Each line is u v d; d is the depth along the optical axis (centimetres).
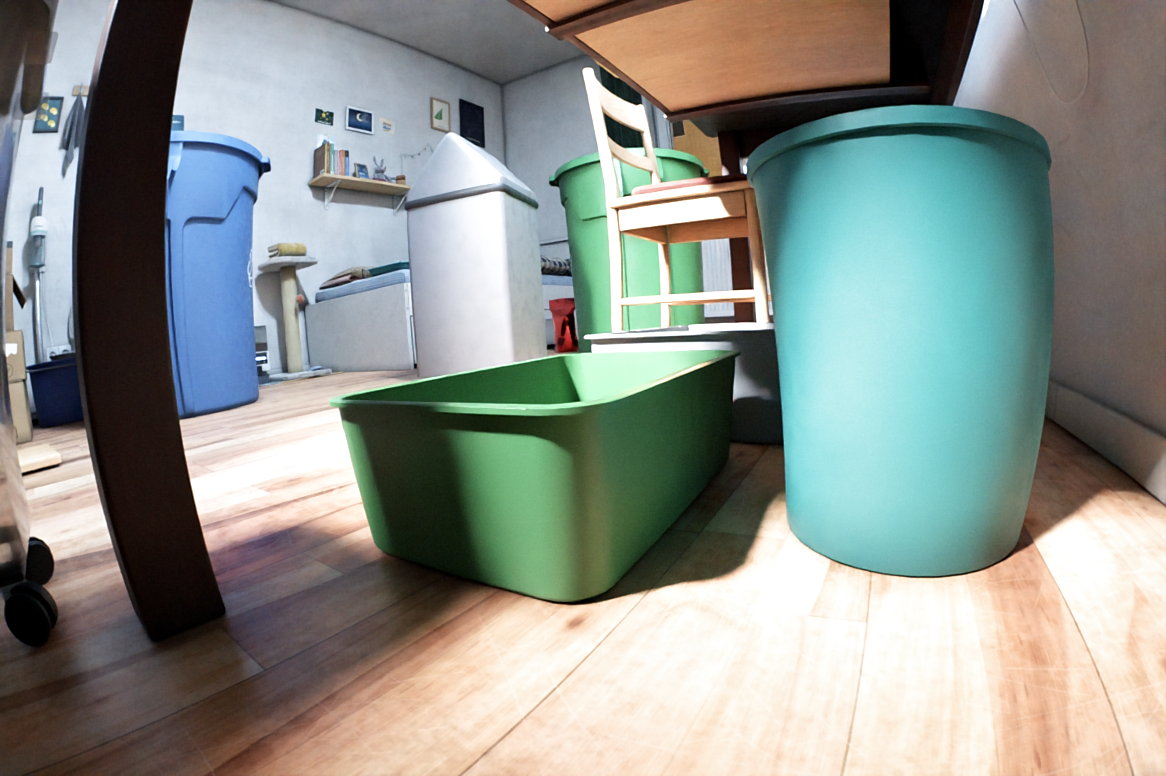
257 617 26.6
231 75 219.4
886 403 25.1
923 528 24.8
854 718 16.1
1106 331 36.7
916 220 21.8
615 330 124.7
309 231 283.0
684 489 40.3
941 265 21.6
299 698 19.6
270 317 265.5
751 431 61.2
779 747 15.6
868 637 21.2
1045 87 40.0
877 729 15.1
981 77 66.3
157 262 22.7
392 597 30.1
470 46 345.8
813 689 18.6
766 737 16.3
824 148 24.4
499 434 27.5
